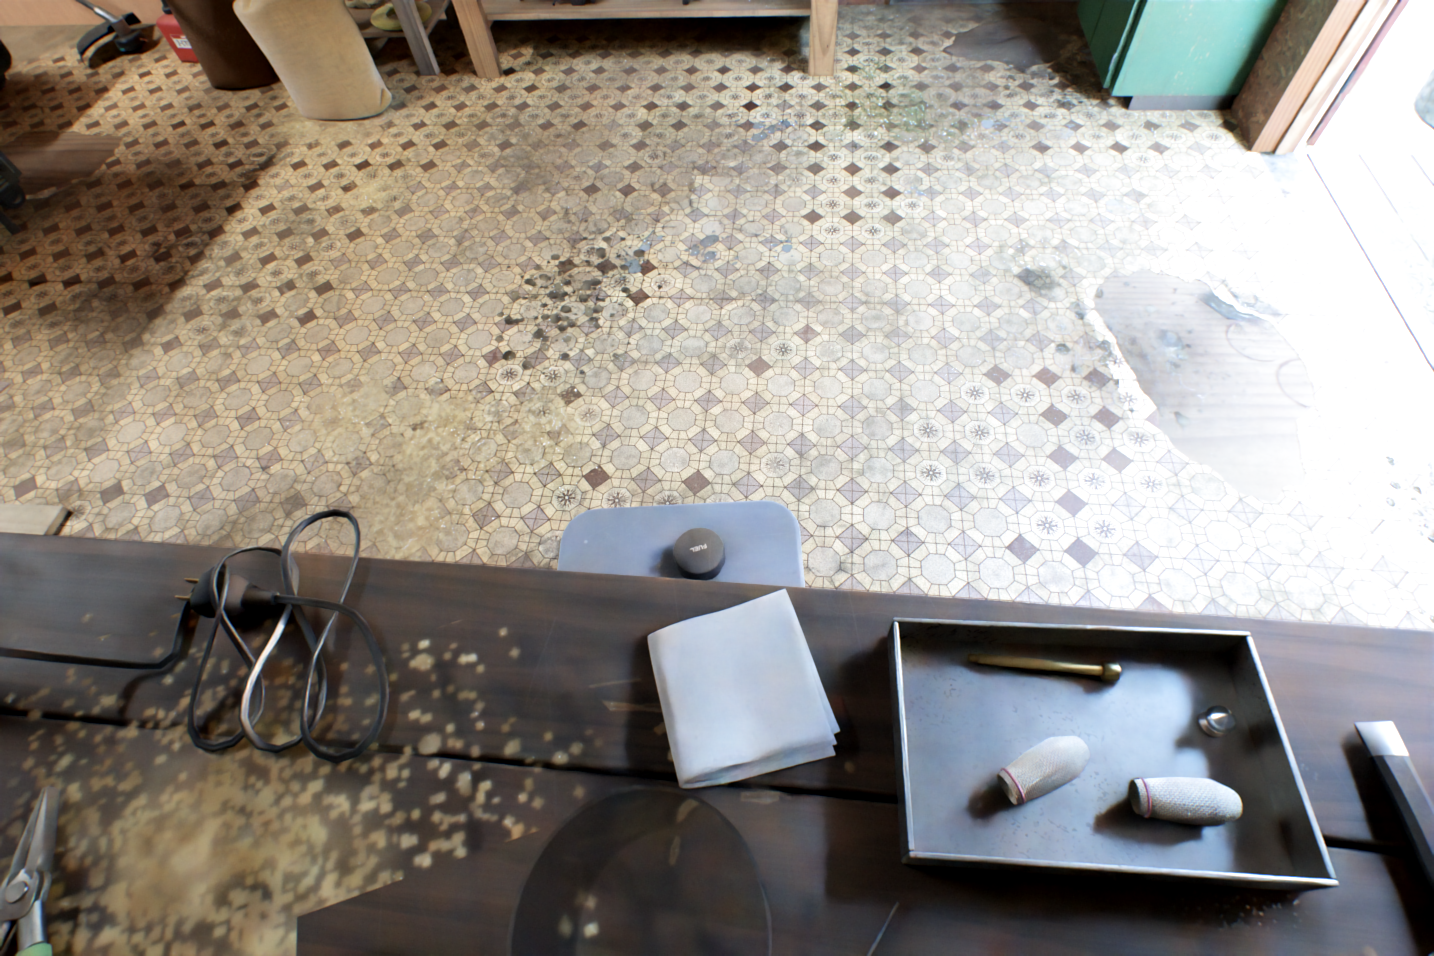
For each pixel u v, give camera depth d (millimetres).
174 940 397
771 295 1941
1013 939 374
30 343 2013
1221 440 1601
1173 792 386
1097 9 2371
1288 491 1518
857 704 446
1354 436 1583
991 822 402
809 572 1481
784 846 405
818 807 415
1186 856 388
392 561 522
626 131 2421
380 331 1955
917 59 2564
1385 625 1350
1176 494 1530
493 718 454
